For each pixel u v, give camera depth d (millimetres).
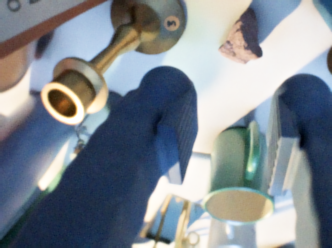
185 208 425
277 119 103
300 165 91
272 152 108
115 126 101
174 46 273
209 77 287
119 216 71
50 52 300
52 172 453
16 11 119
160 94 115
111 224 66
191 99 124
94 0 191
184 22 253
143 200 90
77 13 170
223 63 275
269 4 236
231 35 233
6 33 112
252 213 278
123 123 104
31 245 55
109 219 66
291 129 94
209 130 328
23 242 56
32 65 316
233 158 271
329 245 55
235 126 319
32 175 263
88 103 137
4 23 112
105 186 74
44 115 309
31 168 263
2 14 111
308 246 66
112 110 113
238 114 308
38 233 58
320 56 255
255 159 234
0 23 109
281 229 445
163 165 109
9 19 115
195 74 287
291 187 101
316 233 62
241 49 220
